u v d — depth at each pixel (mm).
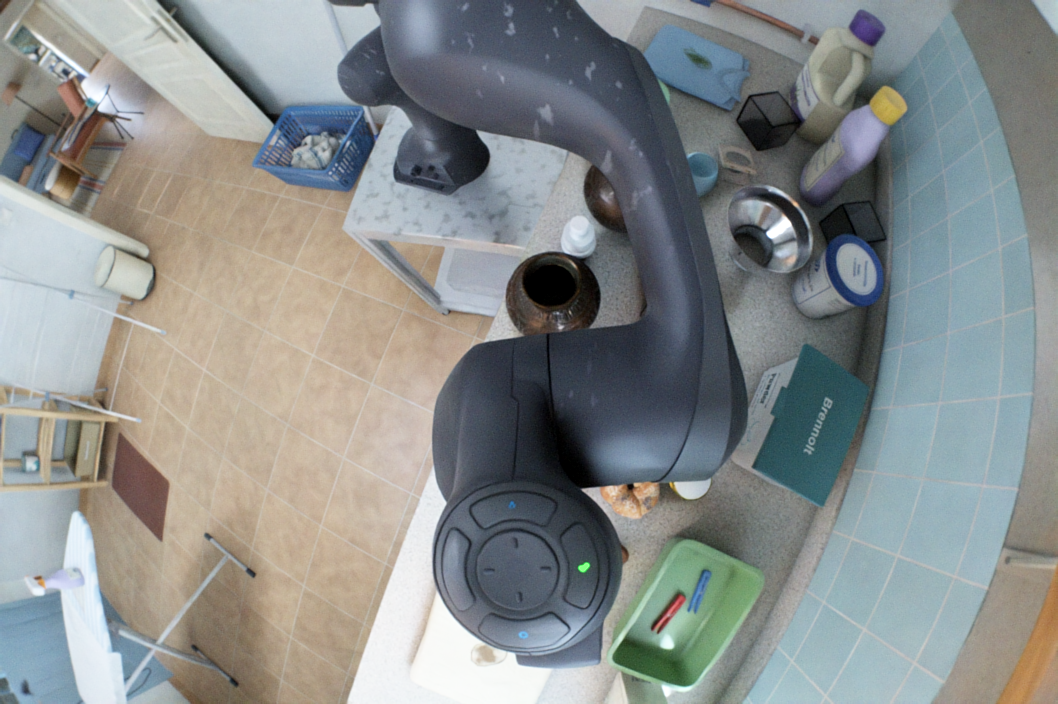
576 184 626
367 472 1512
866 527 404
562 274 583
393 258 1008
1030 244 207
